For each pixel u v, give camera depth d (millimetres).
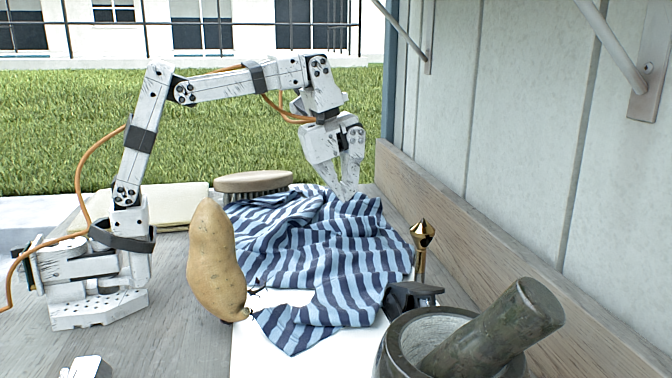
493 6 514
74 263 469
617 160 347
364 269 573
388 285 466
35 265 453
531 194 459
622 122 340
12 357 421
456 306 504
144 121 442
